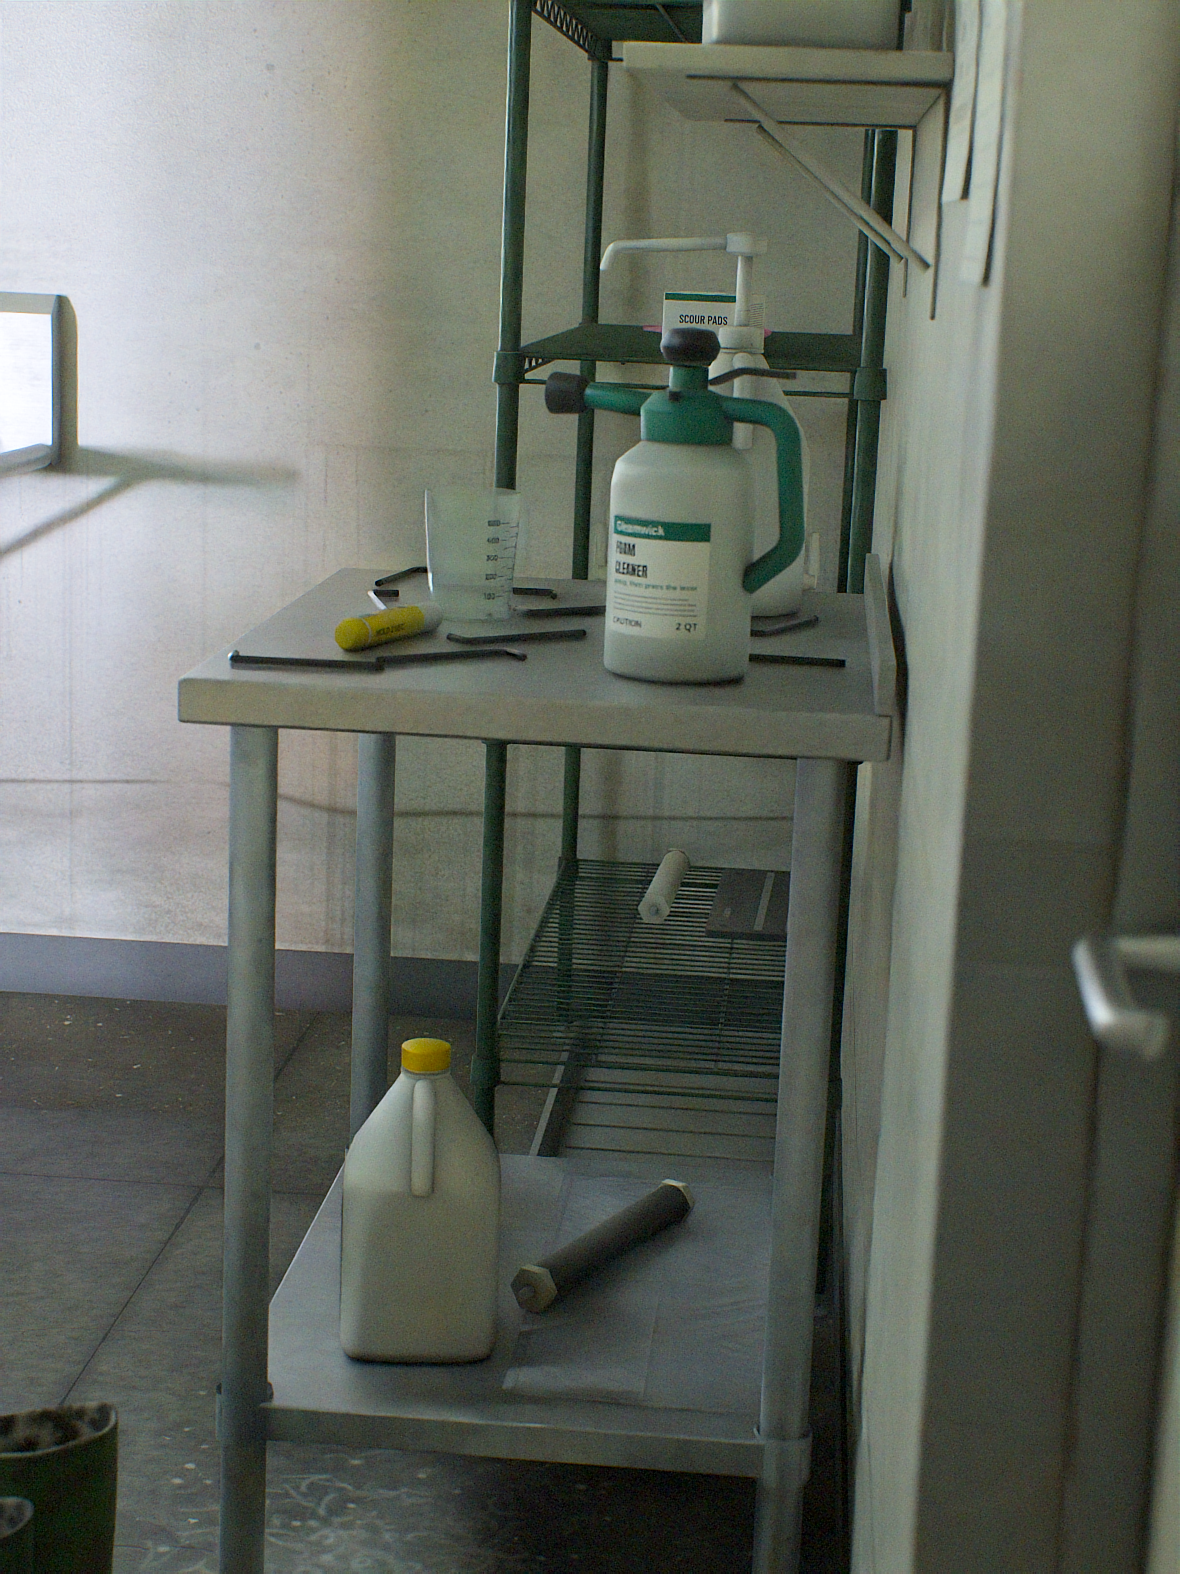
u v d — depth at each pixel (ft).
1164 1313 4.141
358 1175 7.985
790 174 13.169
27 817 14.188
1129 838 3.951
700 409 7.363
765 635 8.390
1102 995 3.483
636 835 13.920
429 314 13.462
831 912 7.345
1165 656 3.892
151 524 13.806
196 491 13.750
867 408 9.738
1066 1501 4.200
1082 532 3.908
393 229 13.391
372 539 13.722
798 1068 7.422
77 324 13.628
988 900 4.032
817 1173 7.508
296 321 13.527
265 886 7.468
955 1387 4.196
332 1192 9.476
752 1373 8.111
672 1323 8.456
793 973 7.384
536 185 13.286
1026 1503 4.225
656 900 12.485
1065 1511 4.206
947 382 5.952
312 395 13.597
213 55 13.295
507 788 13.928
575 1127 12.528
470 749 13.903
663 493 7.335
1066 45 3.772
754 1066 13.558
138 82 13.354
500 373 9.814
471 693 7.179
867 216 6.780
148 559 13.845
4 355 13.527
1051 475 3.895
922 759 6.100
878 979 8.155
